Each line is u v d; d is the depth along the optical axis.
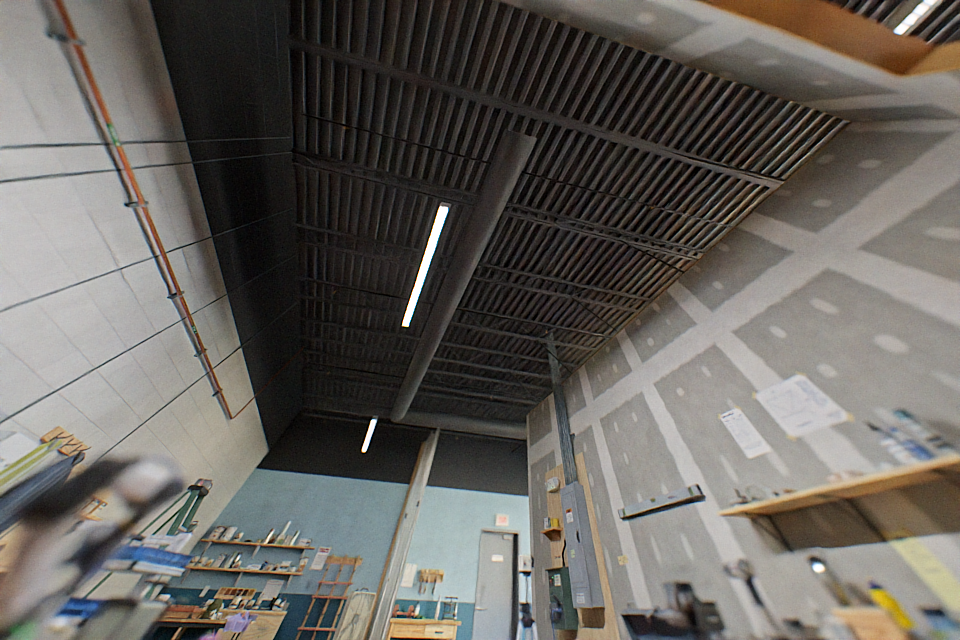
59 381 1.979
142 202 1.957
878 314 1.452
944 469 1.053
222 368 3.595
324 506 5.665
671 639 1.553
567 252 3.985
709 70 1.744
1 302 1.567
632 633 1.725
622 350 3.203
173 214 2.251
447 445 7.279
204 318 2.984
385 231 3.849
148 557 1.508
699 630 1.181
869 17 2.383
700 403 2.128
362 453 6.645
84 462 2.387
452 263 3.052
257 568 4.697
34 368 1.820
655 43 1.580
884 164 1.675
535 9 1.581
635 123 2.970
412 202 3.567
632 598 2.022
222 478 4.764
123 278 2.097
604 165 3.214
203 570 4.616
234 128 2.441
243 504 5.403
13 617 0.498
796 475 1.496
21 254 1.565
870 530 1.218
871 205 1.655
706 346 2.268
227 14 2.039
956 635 0.884
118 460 0.646
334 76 2.777
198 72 2.015
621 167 3.260
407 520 5.793
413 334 5.307
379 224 3.826
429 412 5.672
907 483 1.161
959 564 1.017
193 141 2.150
